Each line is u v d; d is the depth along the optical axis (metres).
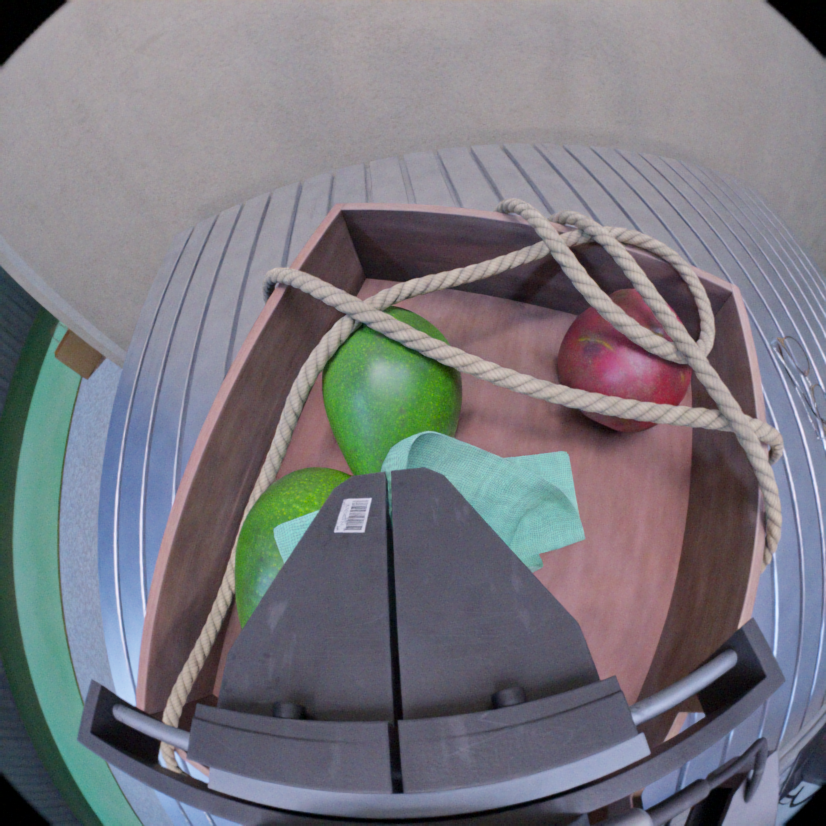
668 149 0.590
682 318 0.173
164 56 0.241
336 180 0.451
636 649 0.135
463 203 0.383
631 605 0.146
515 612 0.059
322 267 0.194
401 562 0.073
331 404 0.153
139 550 0.272
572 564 0.161
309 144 0.591
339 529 0.083
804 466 0.199
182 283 0.418
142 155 0.447
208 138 0.491
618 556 0.158
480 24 0.342
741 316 0.127
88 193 0.445
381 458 0.146
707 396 0.161
